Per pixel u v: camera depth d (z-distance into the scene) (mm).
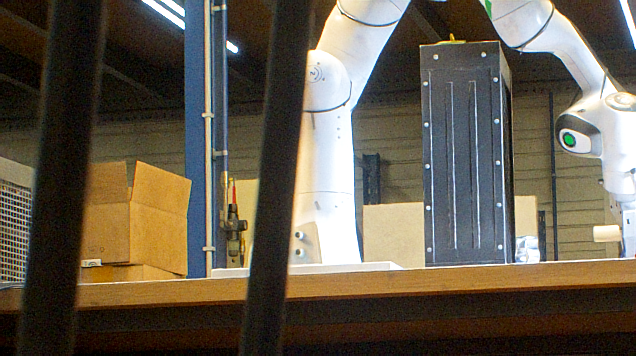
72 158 204
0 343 3281
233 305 2486
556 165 8714
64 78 204
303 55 272
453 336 3422
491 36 8749
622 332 3430
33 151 9377
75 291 205
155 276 3512
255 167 9077
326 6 8061
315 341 3475
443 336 3414
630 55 8780
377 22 2592
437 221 2738
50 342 202
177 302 2449
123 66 8781
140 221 3479
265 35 8605
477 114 2749
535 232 4553
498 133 2739
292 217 272
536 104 8776
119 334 3104
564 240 8662
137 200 3469
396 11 2612
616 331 3392
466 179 2739
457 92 2758
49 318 202
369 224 4659
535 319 2981
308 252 2530
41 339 202
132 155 9249
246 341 269
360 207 8923
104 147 9285
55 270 203
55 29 205
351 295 2393
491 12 2692
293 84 271
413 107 8918
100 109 9410
